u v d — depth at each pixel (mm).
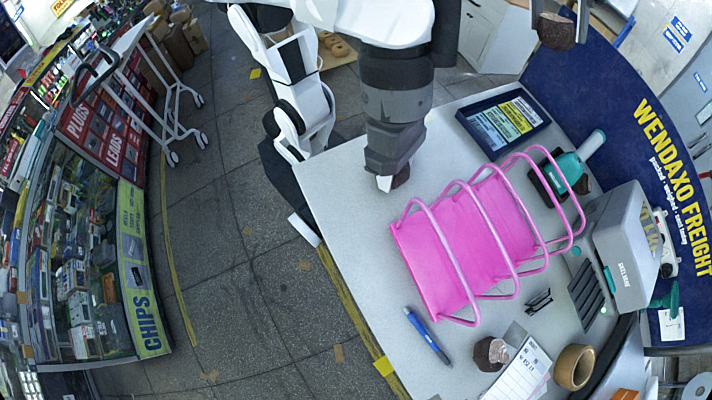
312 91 606
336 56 1455
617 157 311
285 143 1038
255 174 1303
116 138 964
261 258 1104
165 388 720
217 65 1829
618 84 237
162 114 1587
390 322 301
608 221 224
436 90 1600
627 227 180
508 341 274
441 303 295
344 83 1615
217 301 998
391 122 242
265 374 854
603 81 274
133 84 1234
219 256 1100
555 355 247
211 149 1389
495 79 1718
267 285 1049
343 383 852
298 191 1071
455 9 151
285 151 976
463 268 314
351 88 1591
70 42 886
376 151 294
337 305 1017
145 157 1341
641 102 193
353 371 880
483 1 1250
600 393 130
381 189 362
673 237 156
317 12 141
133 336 599
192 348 870
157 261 1062
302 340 942
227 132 1444
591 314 214
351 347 932
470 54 1726
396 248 347
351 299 1029
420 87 208
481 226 340
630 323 194
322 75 1661
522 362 250
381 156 289
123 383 643
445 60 195
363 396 821
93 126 728
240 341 919
